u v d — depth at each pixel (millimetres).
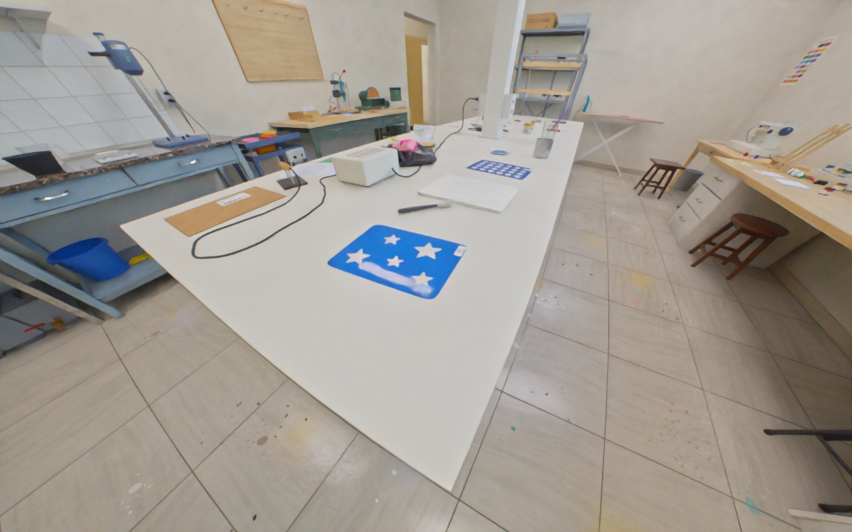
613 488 709
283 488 707
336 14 2071
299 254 386
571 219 2213
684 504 666
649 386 979
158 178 1175
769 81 2223
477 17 3093
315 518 653
